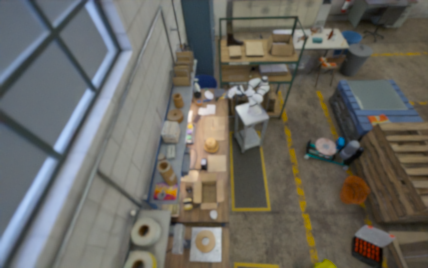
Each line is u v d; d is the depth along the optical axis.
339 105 3.883
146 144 1.865
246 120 3.005
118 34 1.489
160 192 1.783
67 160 1.031
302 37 4.304
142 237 1.336
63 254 0.876
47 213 0.879
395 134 2.915
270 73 3.325
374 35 5.533
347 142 3.605
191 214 2.228
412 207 2.354
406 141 2.956
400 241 2.643
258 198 3.173
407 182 2.434
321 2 5.339
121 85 1.417
